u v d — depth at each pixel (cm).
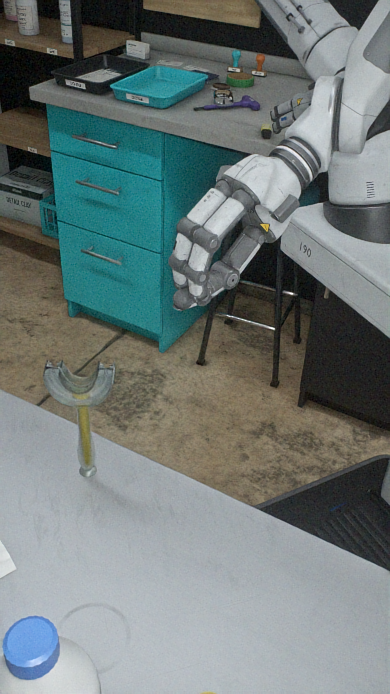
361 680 65.3
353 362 207.1
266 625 69.5
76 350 251.0
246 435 218.7
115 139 209.5
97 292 249.6
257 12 224.3
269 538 78.1
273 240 81.7
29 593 71.4
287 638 68.5
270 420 224.8
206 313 273.4
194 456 210.5
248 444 215.5
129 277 237.2
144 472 85.5
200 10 233.8
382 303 99.9
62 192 232.6
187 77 215.6
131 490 83.1
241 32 232.1
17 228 291.3
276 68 230.7
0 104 291.9
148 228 221.2
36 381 236.2
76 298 257.3
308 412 228.6
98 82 202.1
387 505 162.2
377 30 72.9
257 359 250.6
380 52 73.5
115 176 217.1
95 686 47.3
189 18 239.0
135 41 238.8
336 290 109.3
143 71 213.2
